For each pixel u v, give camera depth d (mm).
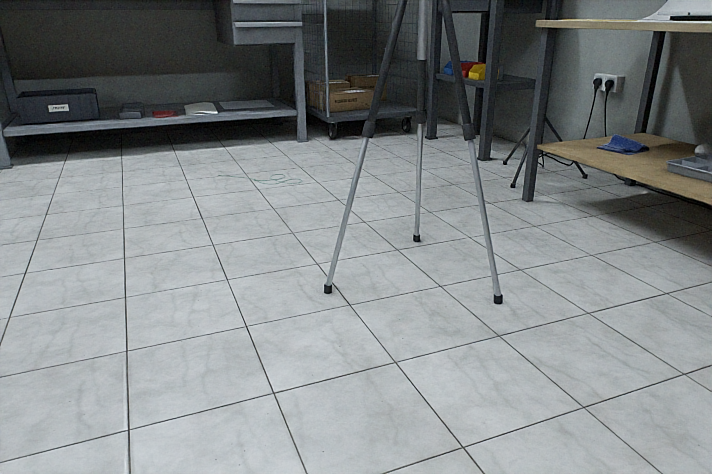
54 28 3428
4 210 2330
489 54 2872
